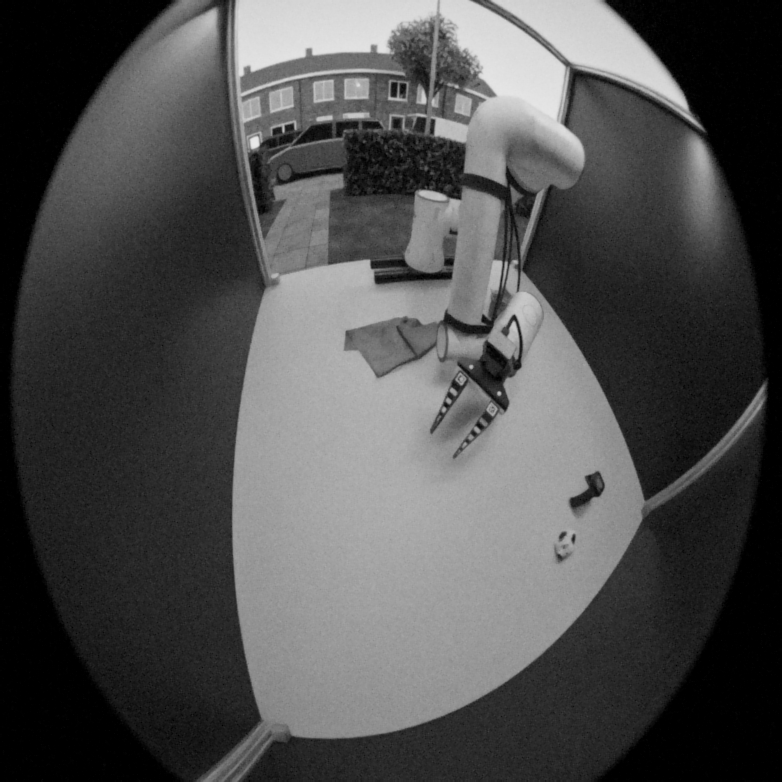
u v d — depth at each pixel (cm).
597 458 43.3
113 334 10.5
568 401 52.7
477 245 32.9
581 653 14.2
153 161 10.3
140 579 8.6
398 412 48.5
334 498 38.6
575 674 11.2
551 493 39.5
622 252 37.0
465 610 29.0
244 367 51.2
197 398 29.4
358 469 41.8
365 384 51.6
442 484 41.0
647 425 36.0
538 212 69.1
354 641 26.0
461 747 9.8
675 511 16.6
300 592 29.4
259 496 37.0
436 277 75.1
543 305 77.0
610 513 34.9
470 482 41.3
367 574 32.3
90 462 6.0
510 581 31.0
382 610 29.2
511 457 44.0
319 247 234.9
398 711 18.9
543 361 59.9
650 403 34.8
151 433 17.0
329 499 38.5
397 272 71.2
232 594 25.7
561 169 22.2
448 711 18.4
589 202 43.5
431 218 59.3
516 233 32.9
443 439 45.8
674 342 23.4
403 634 27.1
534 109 16.8
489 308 68.2
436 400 50.5
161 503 16.4
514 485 40.8
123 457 11.3
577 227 53.0
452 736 12.5
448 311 43.9
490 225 30.6
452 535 36.1
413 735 14.8
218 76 14.9
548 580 29.9
